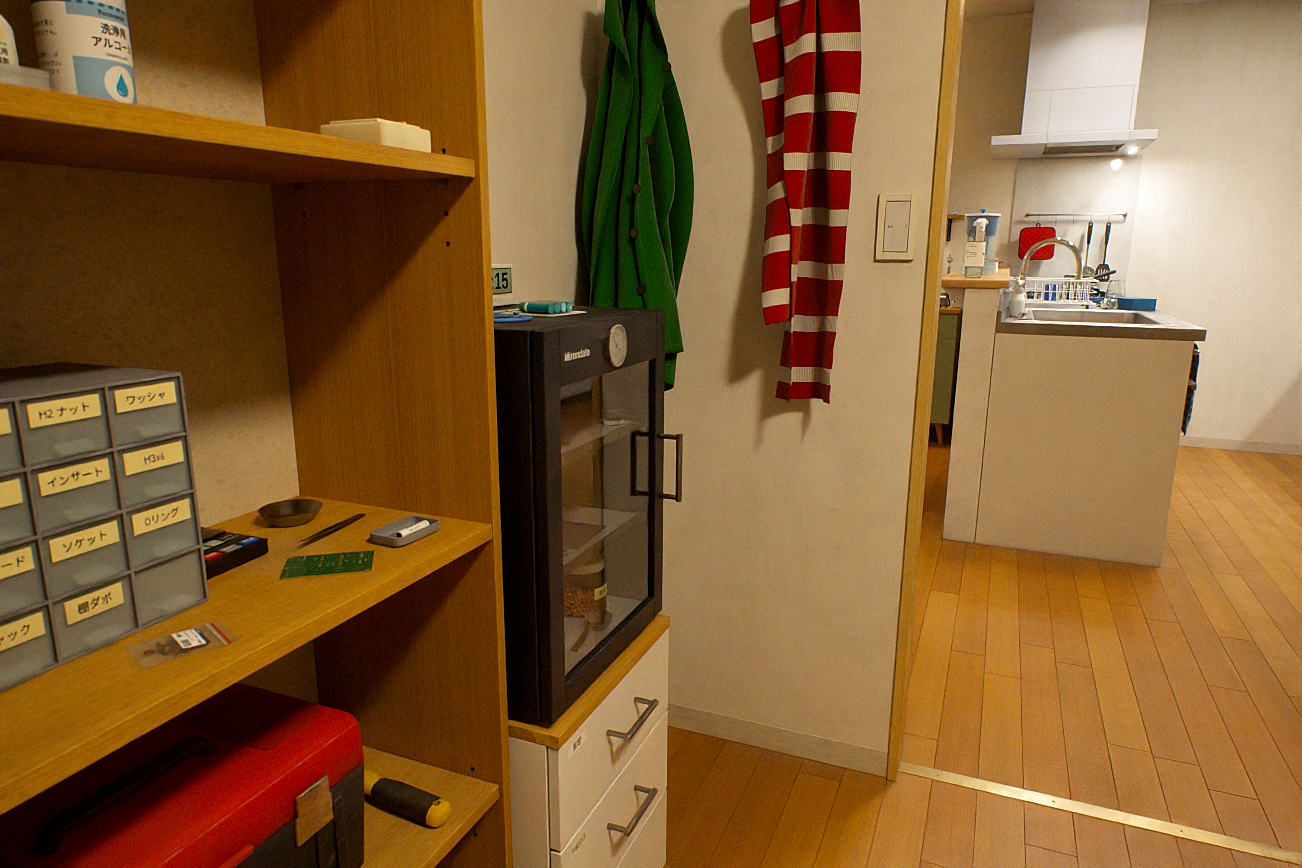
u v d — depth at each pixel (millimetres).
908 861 1557
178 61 866
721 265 1714
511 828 1069
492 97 1397
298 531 935
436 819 955
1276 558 3092
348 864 877
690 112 1674
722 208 1689
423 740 1078
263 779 764
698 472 1830
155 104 847
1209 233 4596
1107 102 4087
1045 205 4868
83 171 788
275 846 774
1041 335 2992
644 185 1604
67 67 691
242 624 706
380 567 832
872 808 1703
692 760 1860
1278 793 1757
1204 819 1676
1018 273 4996
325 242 974
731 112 1643
